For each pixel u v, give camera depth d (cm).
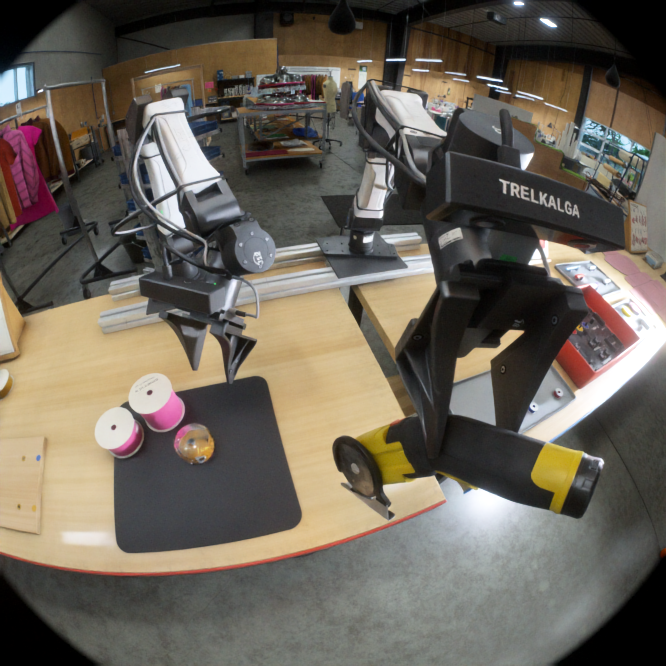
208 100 783.7
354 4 754.6
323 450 46.4
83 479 37.7
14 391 46.8
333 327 66.1
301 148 422.6
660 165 114.4
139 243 219.1
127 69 607.3
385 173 47.8
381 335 68.0
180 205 39.8
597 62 525.4
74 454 40.5
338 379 56.5
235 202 40.4
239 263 35.2
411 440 21.7
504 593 80.0
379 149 25.1
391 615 79.7
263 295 70.4
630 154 415.6
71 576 70.6
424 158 24.5
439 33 893.7
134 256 225.8
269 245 37.5
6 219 124.9
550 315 15.9
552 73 784.6
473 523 105.2
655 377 157.4
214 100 789.7
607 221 11.4
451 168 11.2
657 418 130.2
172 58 643.1
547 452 13.9
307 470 43.9
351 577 91.7
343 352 61.2
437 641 69.1
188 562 32.1
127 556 30.7
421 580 89.5
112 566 28.8
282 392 54.0
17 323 58.2
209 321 36.7
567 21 402.3
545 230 12.3
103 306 68.5
